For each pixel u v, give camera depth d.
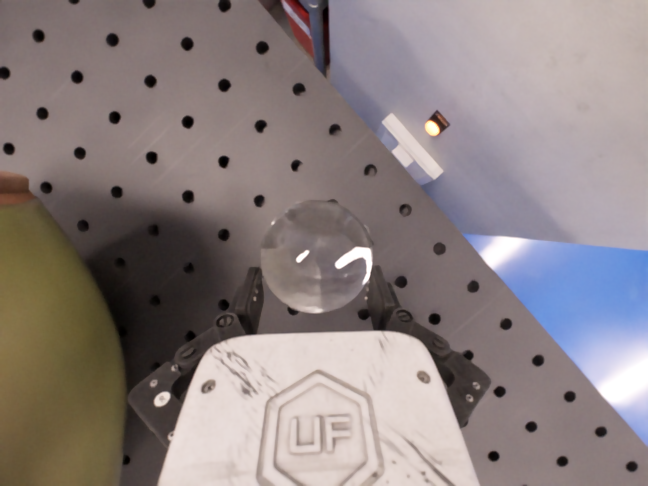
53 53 0.247
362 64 0.446
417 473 0.076
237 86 0.246
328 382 0.097
